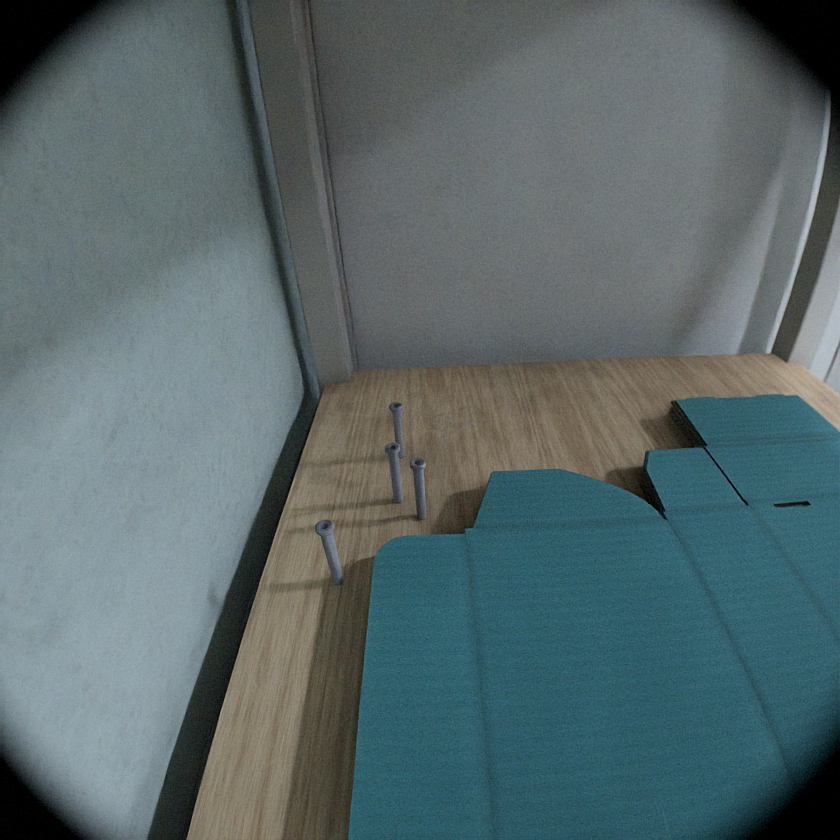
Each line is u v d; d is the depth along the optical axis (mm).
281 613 310
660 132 473
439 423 482
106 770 193
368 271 571
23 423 171
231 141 380
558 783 200
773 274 561
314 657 283
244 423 398
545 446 440
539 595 286
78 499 200
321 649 287
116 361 232
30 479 173
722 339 617
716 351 628
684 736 210
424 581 300
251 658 283
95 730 192
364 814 194
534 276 573
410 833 187
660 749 206
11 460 164
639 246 548
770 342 617
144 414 256
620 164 495
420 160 499
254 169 435
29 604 166
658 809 184
